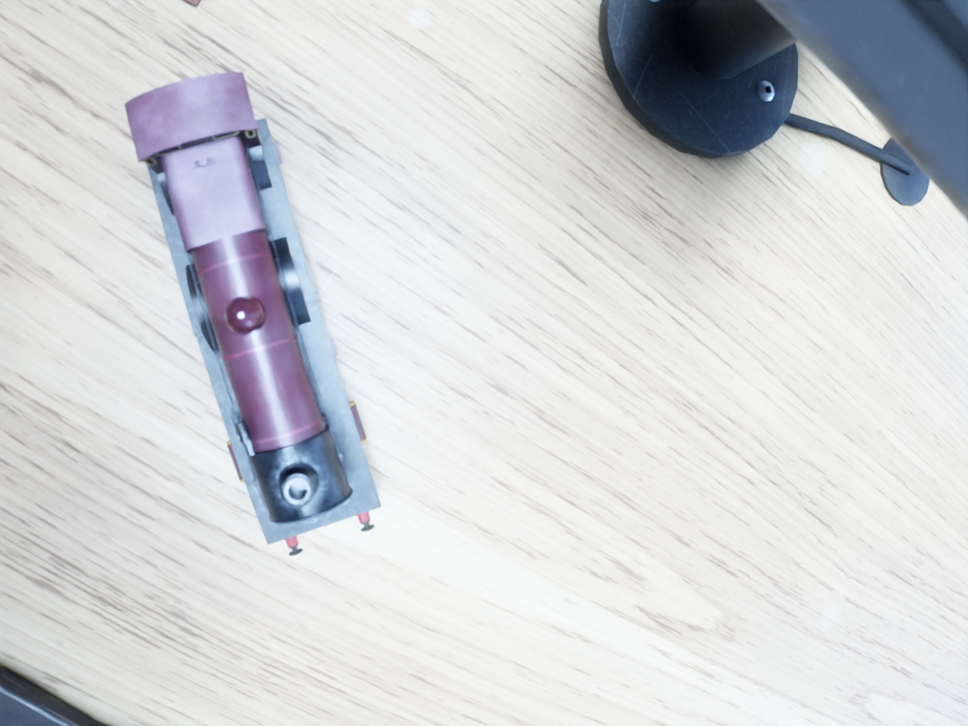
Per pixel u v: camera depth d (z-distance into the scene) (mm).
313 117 183
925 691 265
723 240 221
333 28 183
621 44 199
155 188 159
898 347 247
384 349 192
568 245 206
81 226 168
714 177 219
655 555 220
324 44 183
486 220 199
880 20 78
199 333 164
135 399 174
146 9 169
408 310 194
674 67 205
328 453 155
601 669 217
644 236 213
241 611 184
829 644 246
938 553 261
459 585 202
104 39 166
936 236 251
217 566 182
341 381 176
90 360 170
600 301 210
